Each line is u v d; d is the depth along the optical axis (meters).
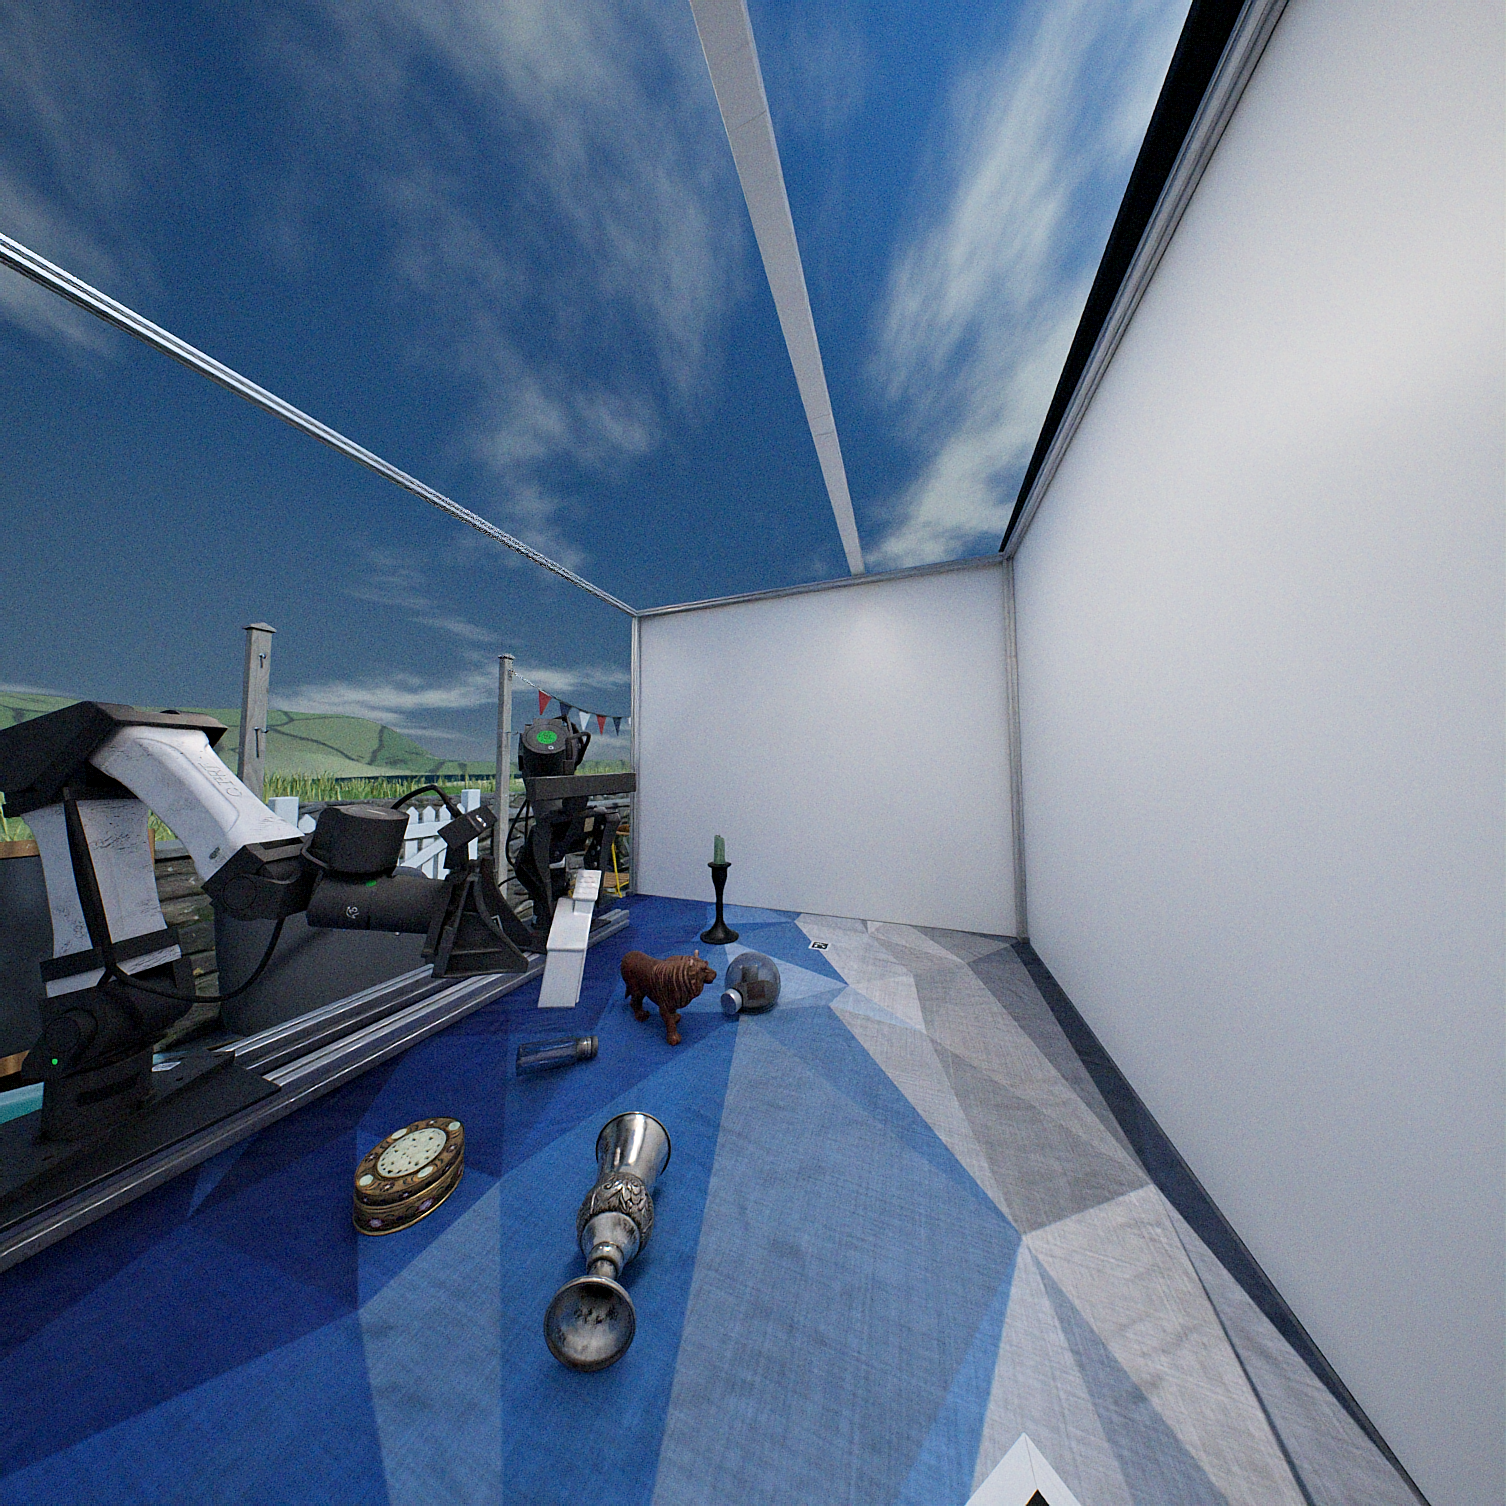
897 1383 0.278
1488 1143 0.203
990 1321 0.309
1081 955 0.691
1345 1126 0.272
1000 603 1.081
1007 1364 0.287
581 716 4.075
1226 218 0.351
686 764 1.374
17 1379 0.277
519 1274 0.339
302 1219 0.381
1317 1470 0.241
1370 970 0.255
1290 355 0.297
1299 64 0.284
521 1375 0.282
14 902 1.527
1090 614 0.628
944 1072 0.568
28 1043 1.502
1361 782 0.258
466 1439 0.254
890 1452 0.249
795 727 1.253
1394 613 0.238
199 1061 0.507
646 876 1.405
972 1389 0.275
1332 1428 0.257
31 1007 1.519
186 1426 0.258
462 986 0.721
